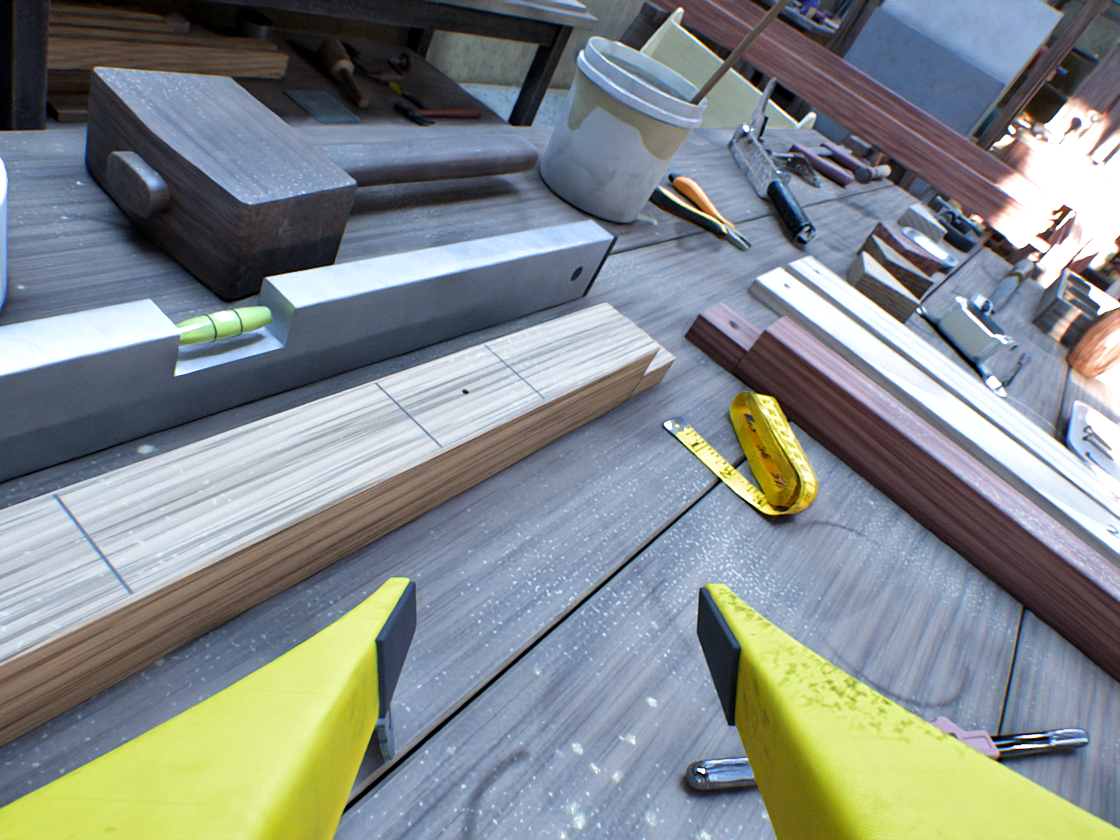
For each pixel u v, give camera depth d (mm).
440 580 317
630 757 294
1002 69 3302
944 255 1139
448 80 2674
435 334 428
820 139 1457
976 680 424
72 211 385
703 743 314
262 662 260
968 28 3326
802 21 3651
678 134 635
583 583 350
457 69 3113
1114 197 3236
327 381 375
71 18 1696
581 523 379
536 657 310
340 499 266
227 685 249
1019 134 3361
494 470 373
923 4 3394
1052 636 494
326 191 393
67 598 201
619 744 296
